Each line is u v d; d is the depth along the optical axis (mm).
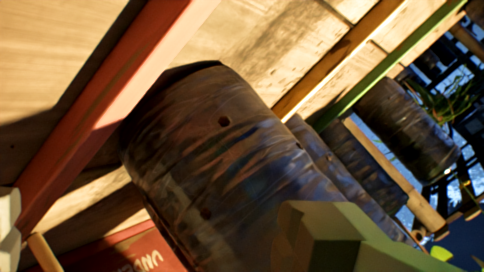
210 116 203
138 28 155
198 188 195
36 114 165
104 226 348
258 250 187
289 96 387
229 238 190
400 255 65
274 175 196
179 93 207
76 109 173
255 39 241
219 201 191
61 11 131
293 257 79
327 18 297
